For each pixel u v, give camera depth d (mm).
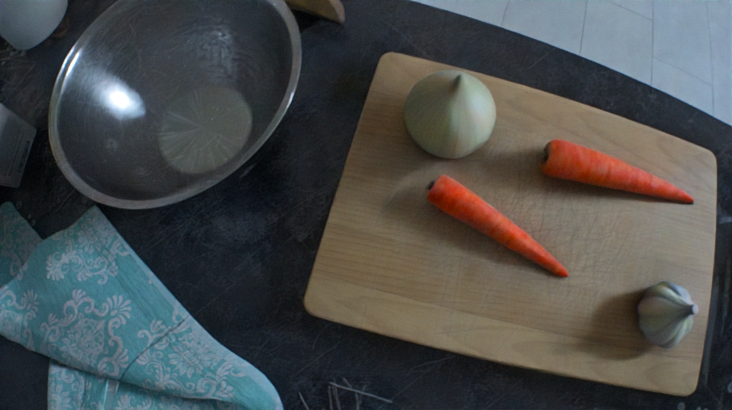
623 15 1546
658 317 321
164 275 382
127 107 394
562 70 438
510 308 355
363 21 451
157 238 391
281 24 346
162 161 404
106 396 346
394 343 369
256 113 414
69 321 350
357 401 356
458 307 355
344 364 364
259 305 376
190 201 327
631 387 337
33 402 346
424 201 377
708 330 368
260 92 410
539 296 357
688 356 341
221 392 329
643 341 346
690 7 1582
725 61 1511
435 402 356
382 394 358
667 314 318
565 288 359
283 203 400
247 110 421
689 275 360
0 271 375
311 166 409
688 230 371
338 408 355
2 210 381
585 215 375
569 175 364
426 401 356
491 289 359
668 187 367
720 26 1563
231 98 425
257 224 395
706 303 353
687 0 1593
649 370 339
